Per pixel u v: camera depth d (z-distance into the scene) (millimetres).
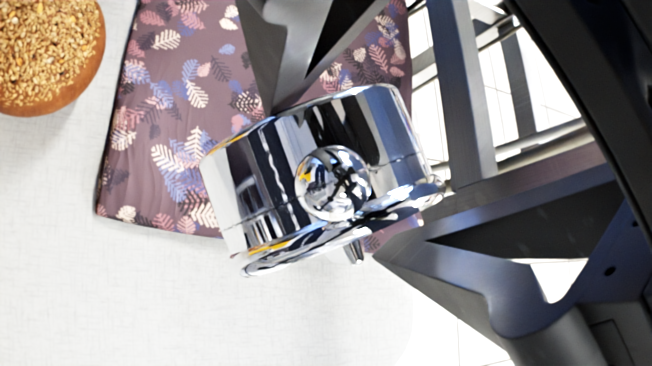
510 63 762
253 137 126
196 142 307
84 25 237
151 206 278
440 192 139
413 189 130
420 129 1435
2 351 223
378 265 362
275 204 126
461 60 455
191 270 293
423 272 111
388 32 412
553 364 70
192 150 303
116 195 270
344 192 106
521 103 739
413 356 1245
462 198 430
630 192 55
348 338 336
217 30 333
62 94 239
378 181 127
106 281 265
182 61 314
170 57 310
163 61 307
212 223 296
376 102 133
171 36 313
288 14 76
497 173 438
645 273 61
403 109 144
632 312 59
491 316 80
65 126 271
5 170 247
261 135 125
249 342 301
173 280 286
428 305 1305
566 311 68
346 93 128
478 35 812
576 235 102
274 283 319
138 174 274
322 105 125
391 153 131
